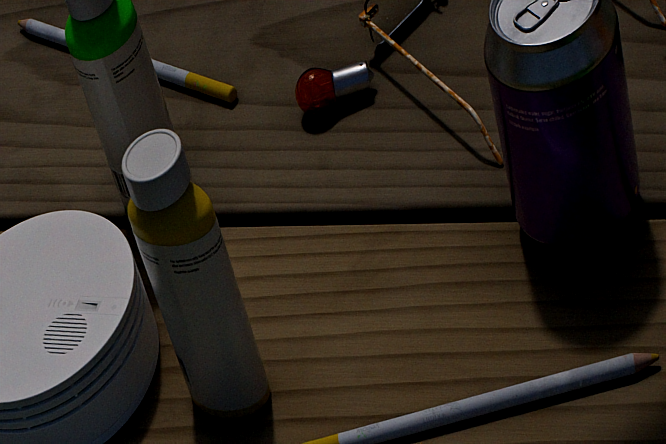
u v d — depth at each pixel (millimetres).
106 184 1108
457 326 940
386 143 1040
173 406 980
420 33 1084
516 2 889
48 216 1032
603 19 868
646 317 899
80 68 1015
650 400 870
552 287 933
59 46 1208
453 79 1051
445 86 1015
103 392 966
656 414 864
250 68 1123
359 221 1023
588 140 887
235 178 1069
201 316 914
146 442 972
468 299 948
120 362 968
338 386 946
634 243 930
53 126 1160
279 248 1021
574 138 885
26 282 1006
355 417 930
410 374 933
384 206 1012
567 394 889
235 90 1106
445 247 976
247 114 1098
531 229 935
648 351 887
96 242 1004
